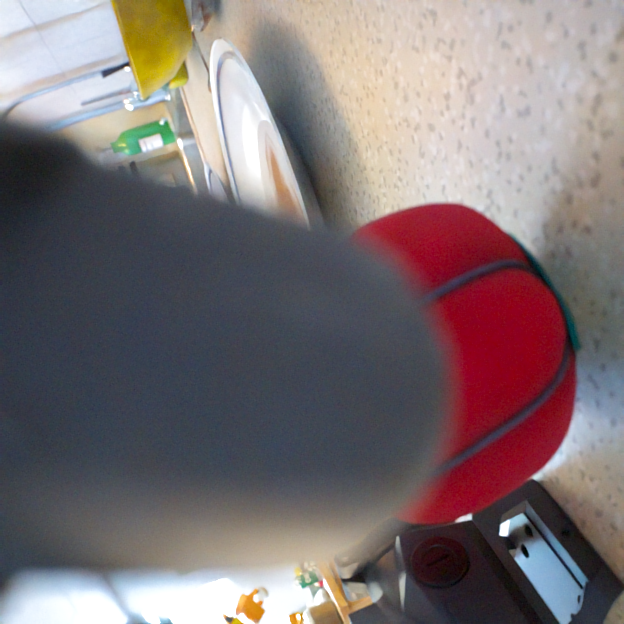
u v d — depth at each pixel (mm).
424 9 119
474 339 92
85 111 793
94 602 3170
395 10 131
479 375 93
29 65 638
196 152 1080
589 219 105
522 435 103
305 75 216
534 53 95
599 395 128
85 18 576
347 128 200
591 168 98
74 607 2845
